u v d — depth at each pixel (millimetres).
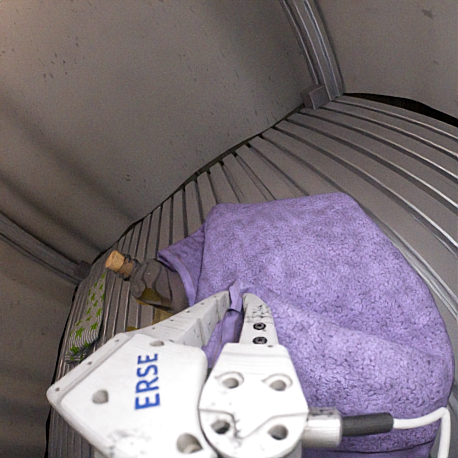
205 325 80
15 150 231
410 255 103
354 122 211
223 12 192
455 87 91
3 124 192
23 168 256
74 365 238
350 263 100
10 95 162
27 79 164
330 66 235
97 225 395
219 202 293
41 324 299
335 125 231
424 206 106
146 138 320
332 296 97
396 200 131
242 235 149
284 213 150
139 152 327
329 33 196
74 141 264
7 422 112
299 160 241
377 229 100
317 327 76
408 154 142
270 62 267
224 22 202
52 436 147
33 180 278
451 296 67
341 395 54
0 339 196
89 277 419
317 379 63
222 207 195
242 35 224
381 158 157
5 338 208
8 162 232
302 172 212
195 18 188
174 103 291
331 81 260
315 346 70
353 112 226
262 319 73
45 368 248
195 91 282
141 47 209
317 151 237
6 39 103
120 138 298
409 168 130
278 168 249
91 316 280
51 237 380
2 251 284
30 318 281
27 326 268
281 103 318
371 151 168
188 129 331
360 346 60
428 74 116
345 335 68
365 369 53
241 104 302
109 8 148
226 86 277
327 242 114
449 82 94
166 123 315
